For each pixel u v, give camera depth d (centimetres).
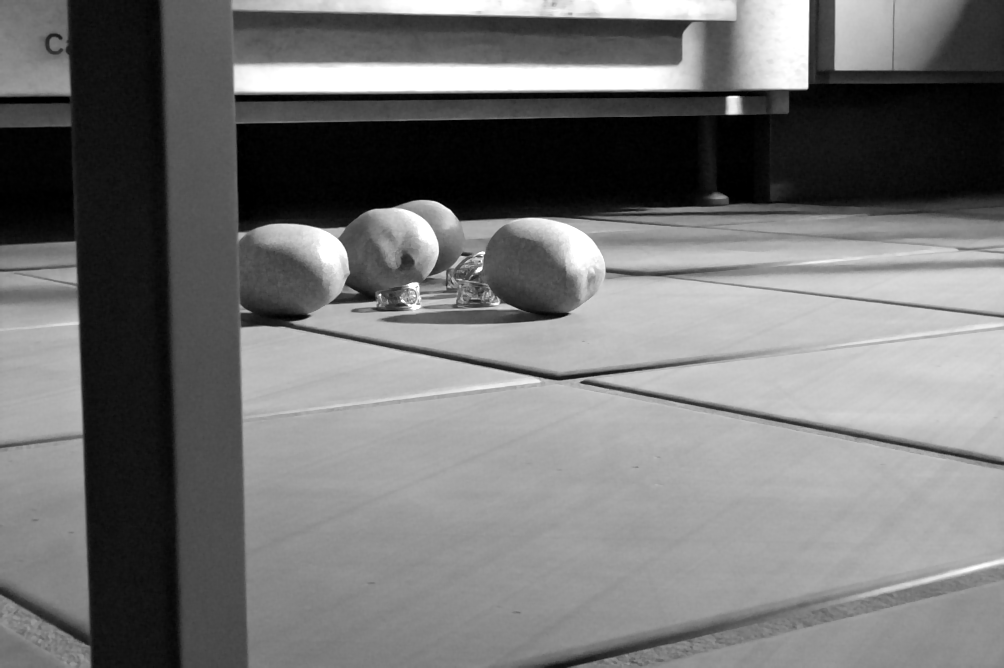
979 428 52.5
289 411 56.8
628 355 67.1
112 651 19.6
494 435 52.2
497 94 184.6
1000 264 102.2
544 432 52.6
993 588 35.8
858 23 152.8
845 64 152.4
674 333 73.1
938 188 170.9
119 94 18.7
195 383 19.1
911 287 90.1
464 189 185.1
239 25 119.3
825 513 42.0
